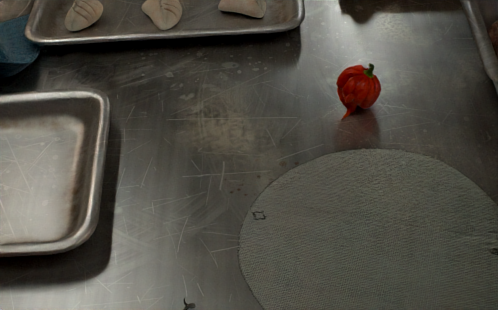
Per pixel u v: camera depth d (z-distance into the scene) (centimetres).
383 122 65.9
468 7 66.9
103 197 60.9
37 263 56.0
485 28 64.6
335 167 61.7
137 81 72.1
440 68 71.3
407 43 74.6
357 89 64.8
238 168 62.6
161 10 77.2
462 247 54.8
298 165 62.1
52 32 78.7
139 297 53.3
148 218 58.9
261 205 59.1
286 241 56.5
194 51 75.3
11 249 54.2
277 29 73.6
